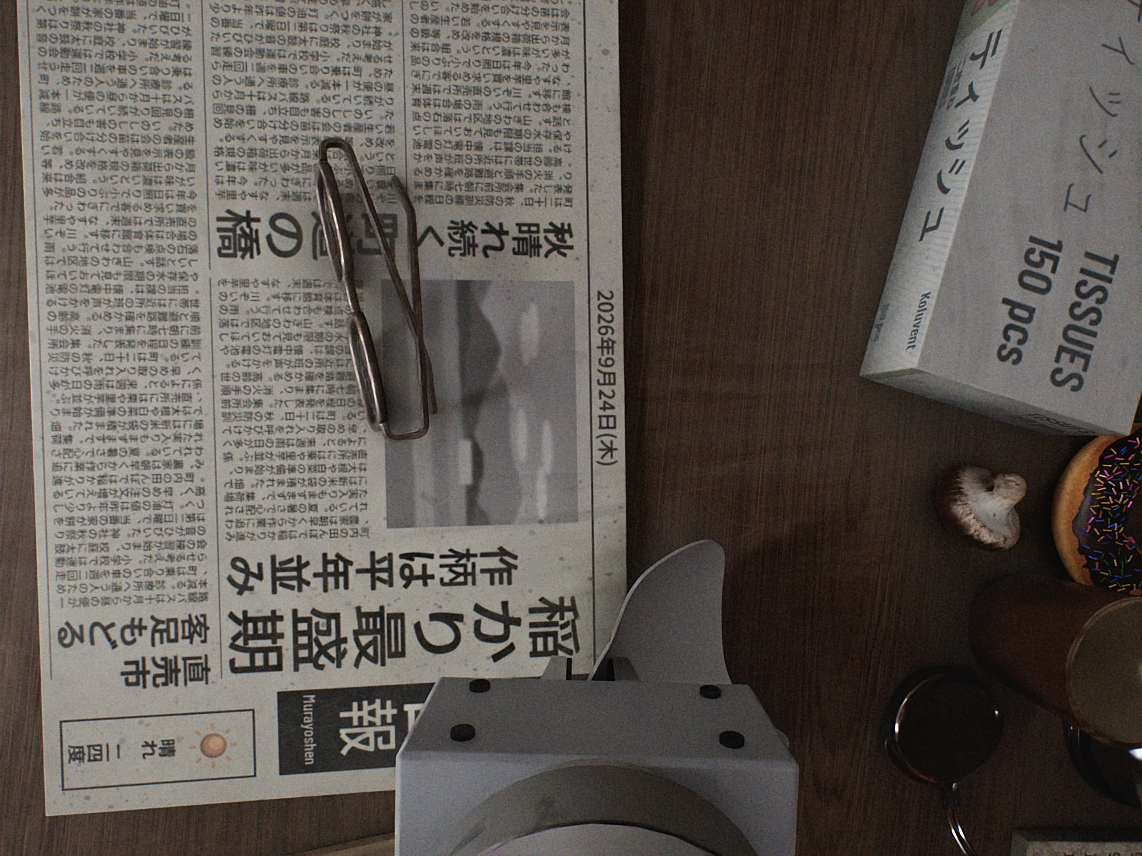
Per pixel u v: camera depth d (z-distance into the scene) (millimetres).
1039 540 372
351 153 291
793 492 356
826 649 360
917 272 330
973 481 342
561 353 334
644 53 342
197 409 315
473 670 332
